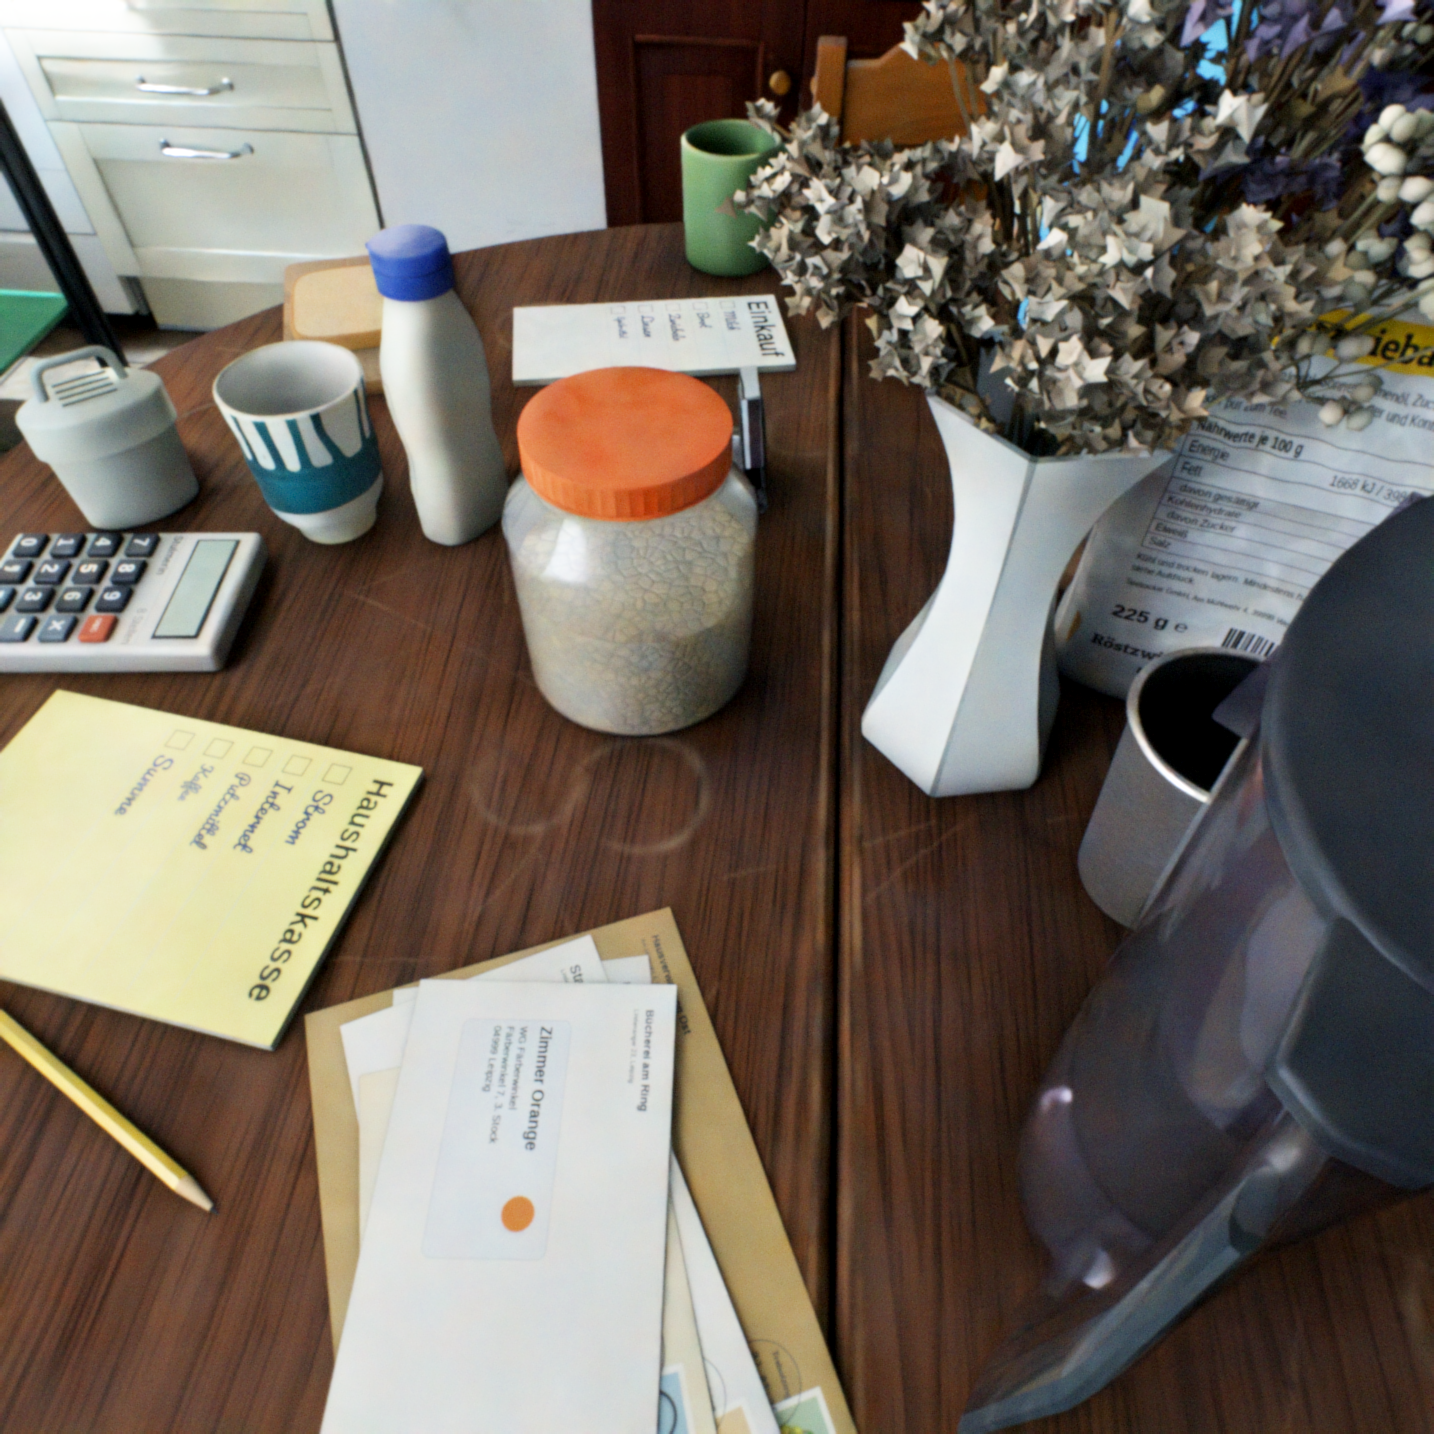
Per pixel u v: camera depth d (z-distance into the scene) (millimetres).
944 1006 431
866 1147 393
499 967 438
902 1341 351
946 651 464
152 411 589
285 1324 352
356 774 499
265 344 769
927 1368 346
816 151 310
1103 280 221
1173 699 432
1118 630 509
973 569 430
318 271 794
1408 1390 343
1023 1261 368
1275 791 184
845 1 1546
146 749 507
